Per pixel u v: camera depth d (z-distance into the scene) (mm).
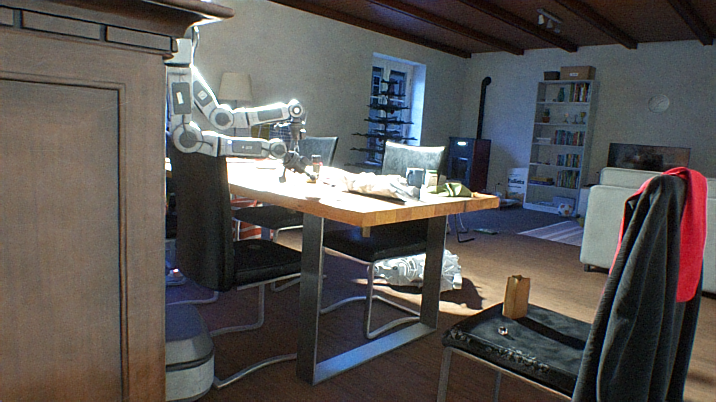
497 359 1301
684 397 1984
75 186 680
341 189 2148
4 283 633
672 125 6180
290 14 5479
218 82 4962
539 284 3471
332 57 6038
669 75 6165
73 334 707
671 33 5728
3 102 603
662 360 1033
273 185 2118
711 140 5895
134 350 775
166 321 1794
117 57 689
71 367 712
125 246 738
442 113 7968
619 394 1034
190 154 1768
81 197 688
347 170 6544
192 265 1892
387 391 1901
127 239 740
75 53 649
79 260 698
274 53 5404
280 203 1896
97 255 716
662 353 1031
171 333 1696
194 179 1794
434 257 2493
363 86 6520
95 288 721
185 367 1634
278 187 2061
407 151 2727
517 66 7608
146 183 749
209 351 1719
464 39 7037
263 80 5354
